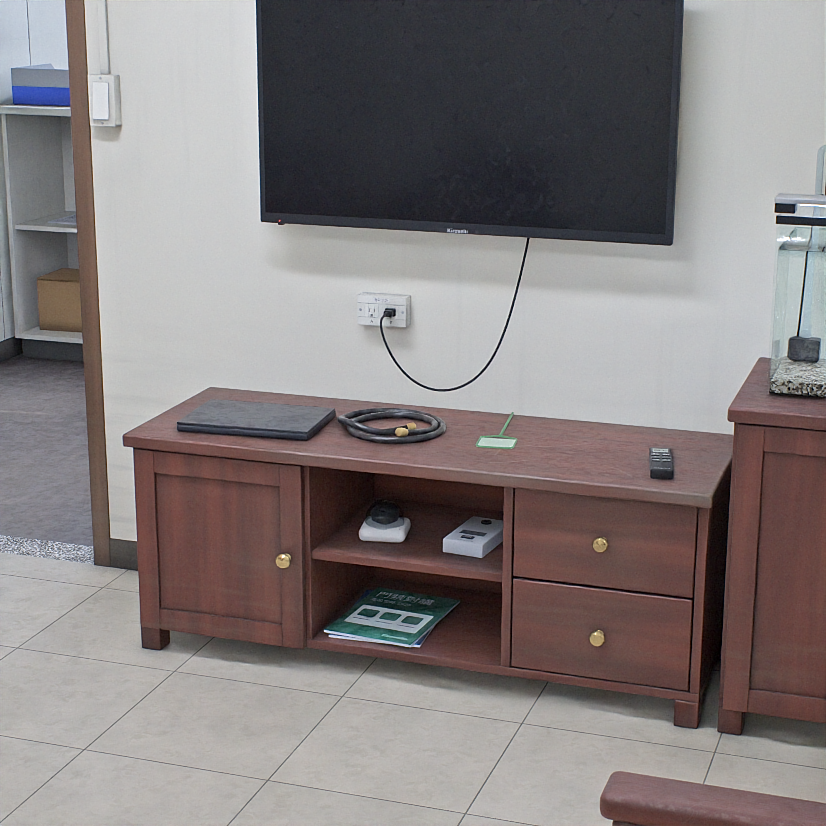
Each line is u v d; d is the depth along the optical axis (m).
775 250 3.618
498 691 3.645
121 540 4.335
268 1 3.749
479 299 3.862
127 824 3.088
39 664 3.775
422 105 3.695
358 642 3.699
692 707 3.461
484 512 3.922
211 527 3.707
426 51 3.662
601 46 3.537
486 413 3.875
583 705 3.579
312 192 3.831
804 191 3.567
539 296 3.814
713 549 3.462
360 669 3.754
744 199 3.612
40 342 6.581
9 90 6.426
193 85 3.956
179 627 3.791
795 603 3.321
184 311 4.115
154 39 3.958
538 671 3.554
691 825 1.866
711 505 3.309
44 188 6.651
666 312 3.729
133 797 3.186
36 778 3.258
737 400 3.297
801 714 3.367
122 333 4.187
